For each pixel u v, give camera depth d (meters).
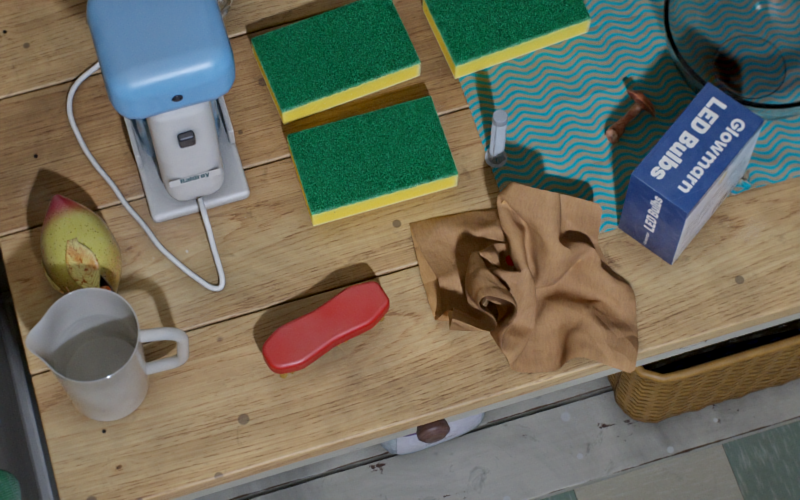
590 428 2.420
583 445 2.410
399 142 1.797
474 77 1.861
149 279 1.768
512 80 1.860
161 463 1.690
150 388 1.721
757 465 2.628
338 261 1.776
